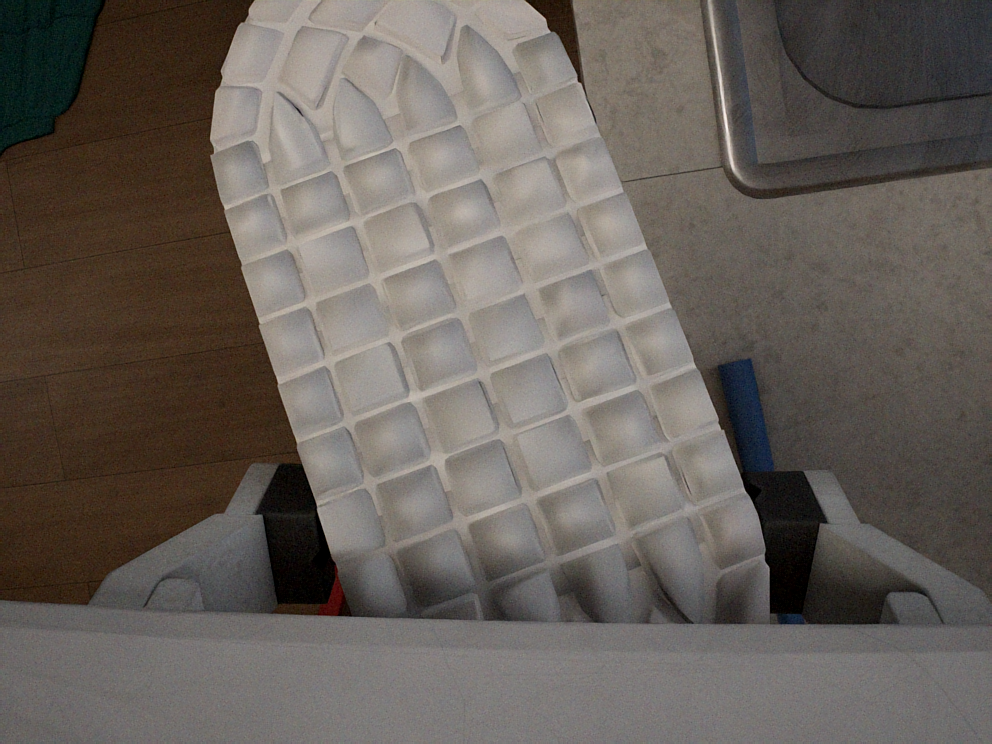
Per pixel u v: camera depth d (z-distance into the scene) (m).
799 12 0.578
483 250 0.135
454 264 0.135
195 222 1.365
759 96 0.442
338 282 0.136
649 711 0.086
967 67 0.571
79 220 1.384
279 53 0.144
